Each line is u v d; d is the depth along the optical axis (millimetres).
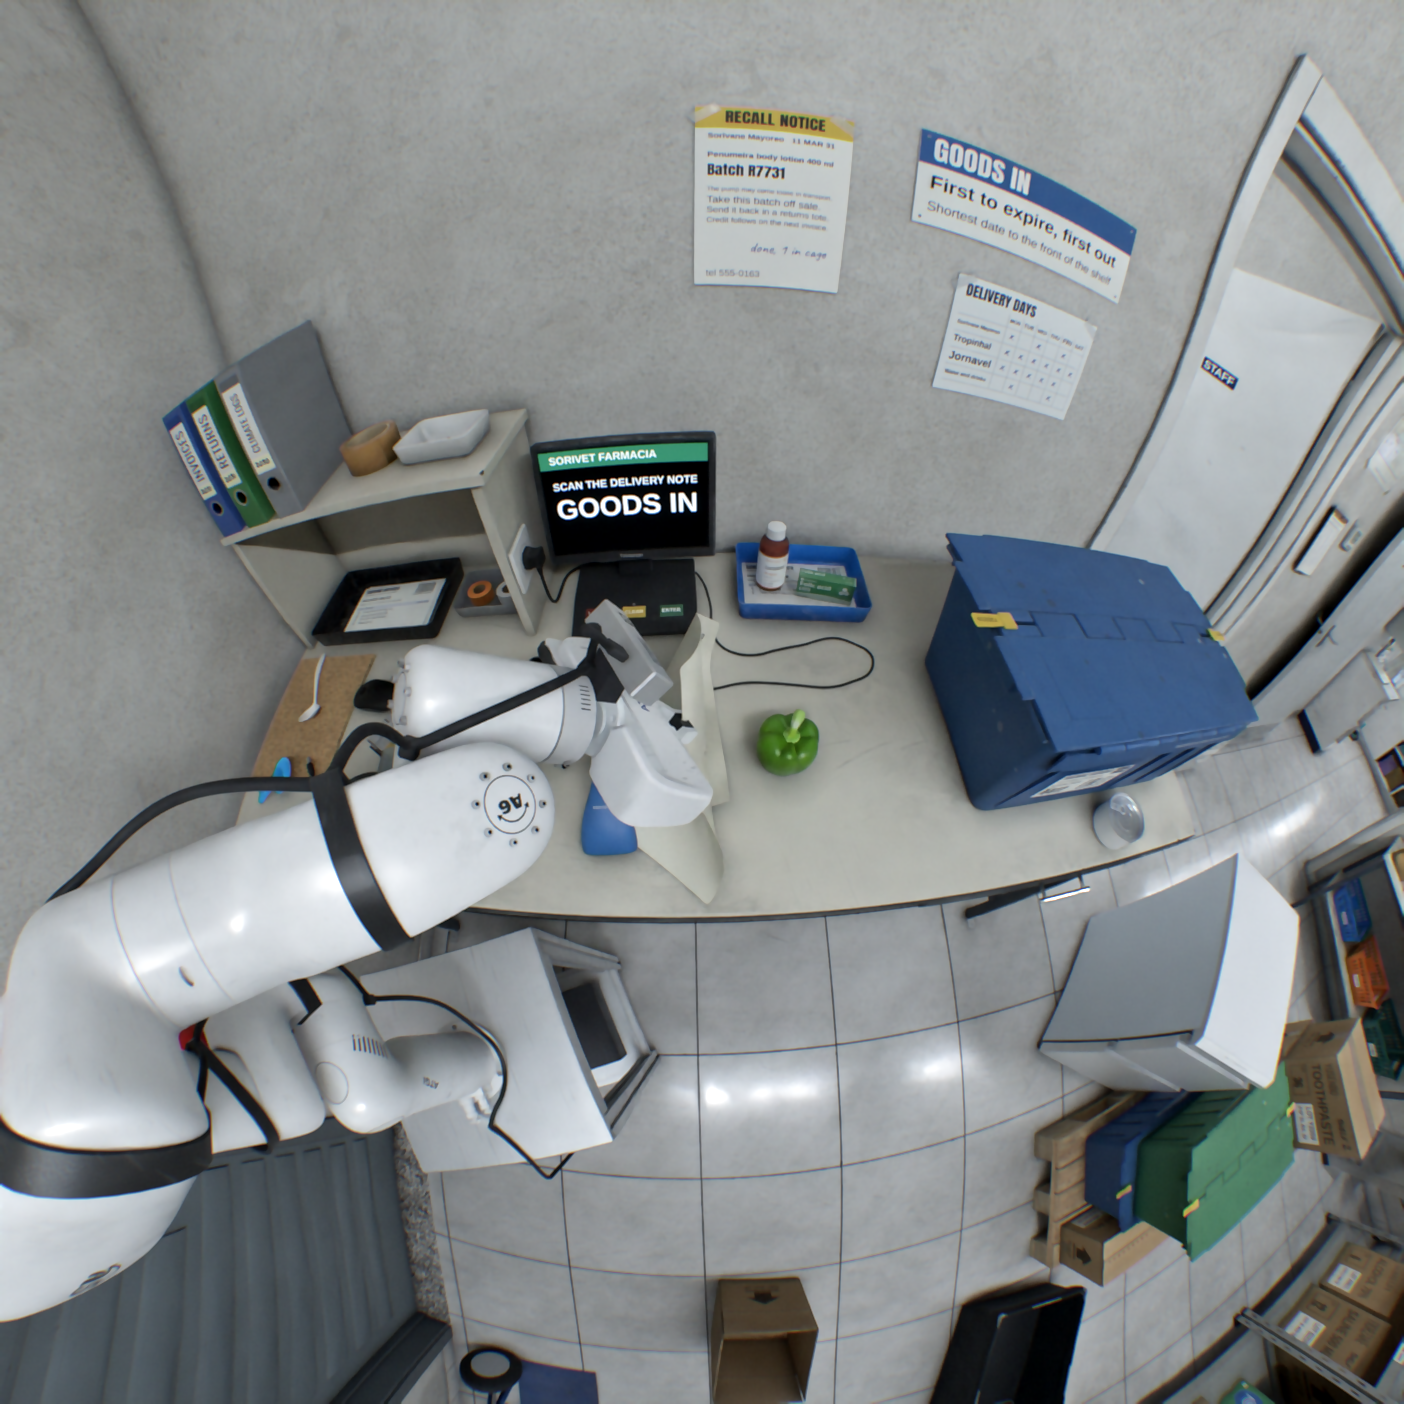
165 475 361
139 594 359
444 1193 763
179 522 424
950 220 386
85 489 197
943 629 684
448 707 252
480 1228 703
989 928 1309
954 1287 526
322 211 269
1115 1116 735
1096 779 531
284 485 472
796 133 303
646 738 375
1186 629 515
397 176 274
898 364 608
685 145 327
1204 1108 445
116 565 296
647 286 514
